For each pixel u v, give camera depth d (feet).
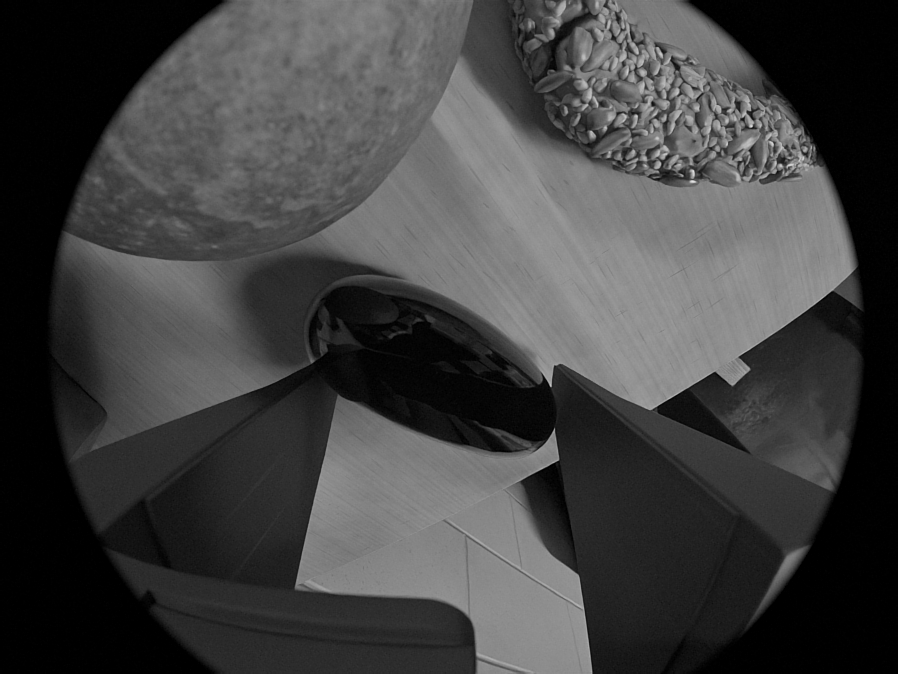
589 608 0.247
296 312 0.336
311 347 0.261
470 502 0.484
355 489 0.466
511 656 1.768
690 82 0.206
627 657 0.190
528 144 0.269
